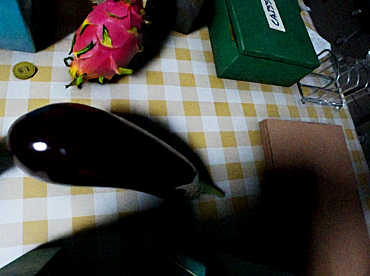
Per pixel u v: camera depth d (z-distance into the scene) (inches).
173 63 13.48
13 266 5.62
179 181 9.07
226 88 14.25
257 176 12.97
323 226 12.57
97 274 8.76
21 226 8.37
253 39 12.07
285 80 15.25
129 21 9.42
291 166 13.10
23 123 6.33
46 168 6.38
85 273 8.62
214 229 11.12
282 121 13.98
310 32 17.71
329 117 17.06
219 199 11.73
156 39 13.64
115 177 7.59
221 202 11.71
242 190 12.35
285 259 11.27
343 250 12.55
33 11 9.44
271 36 12.76
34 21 9.75
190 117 12.69
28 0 8.73
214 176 12.05
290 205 12.21
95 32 9.21
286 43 13.07
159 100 12.37
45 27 11.40
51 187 9.24
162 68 13.10
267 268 5.11
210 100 13.52
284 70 13.95
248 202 12.24
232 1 12.65
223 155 12.64
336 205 13.45
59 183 6.94
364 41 89.19
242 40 11.76
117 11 9.15
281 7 14.33
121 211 9.94
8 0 7.76
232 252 11.03
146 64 12.82
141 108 11.86
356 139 17.52
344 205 13.70
